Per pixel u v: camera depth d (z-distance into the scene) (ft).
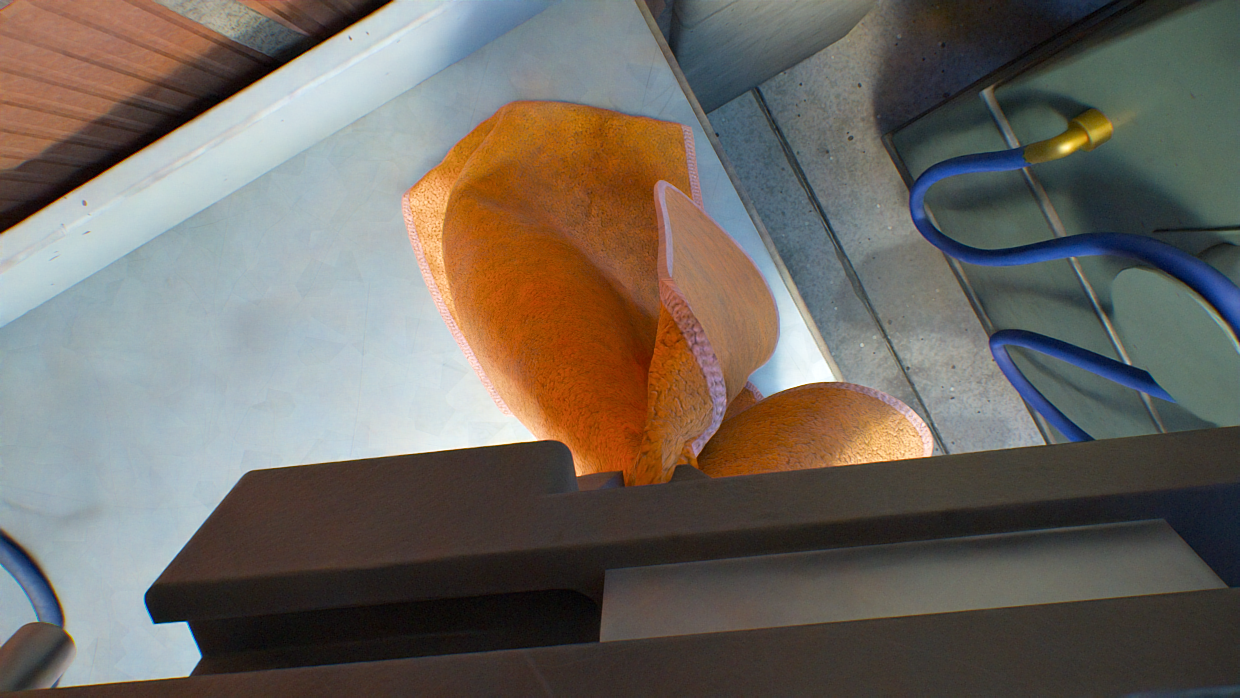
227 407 1.186
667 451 0.381
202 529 0.227
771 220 3.995
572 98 1.129
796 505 0.201
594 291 0.776
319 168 1.146
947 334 4.041
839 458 0.536
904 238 3.993
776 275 1.151
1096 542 0.187
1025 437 4.091
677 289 0.440
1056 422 2.915
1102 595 0.172
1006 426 4.087
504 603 0.219
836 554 0.195
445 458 0.245
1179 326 1.734
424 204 1.125
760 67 3.316
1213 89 1.600
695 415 0.406
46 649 0.217
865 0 3.073
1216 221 1.803
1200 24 1.542
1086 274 2.484
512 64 1.125
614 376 0.558
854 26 3.675
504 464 0.237
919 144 3.184
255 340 1.175
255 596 0.207
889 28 3.885
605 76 1.125
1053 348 2.599
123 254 1.151
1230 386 1.677
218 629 0.225
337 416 1.185
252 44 1.053
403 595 0.206
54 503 1.207
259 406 1.185
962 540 0.194
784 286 1.153
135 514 1.207
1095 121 1.970
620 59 1.122
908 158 3.379
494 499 0.221
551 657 0.165
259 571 0.205
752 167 3.968
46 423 1.194
